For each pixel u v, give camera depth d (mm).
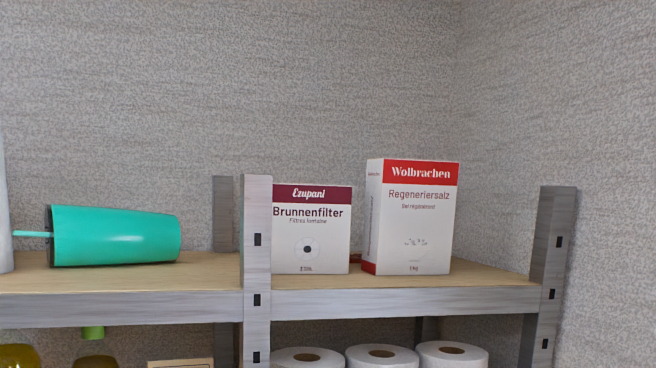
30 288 662
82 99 968
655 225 688
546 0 864
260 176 675
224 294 699
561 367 858
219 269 852
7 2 907
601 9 760
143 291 676
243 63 1021
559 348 861
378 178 817
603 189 766
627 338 735
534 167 904
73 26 938
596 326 786
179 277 771
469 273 902
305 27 1034
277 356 836
